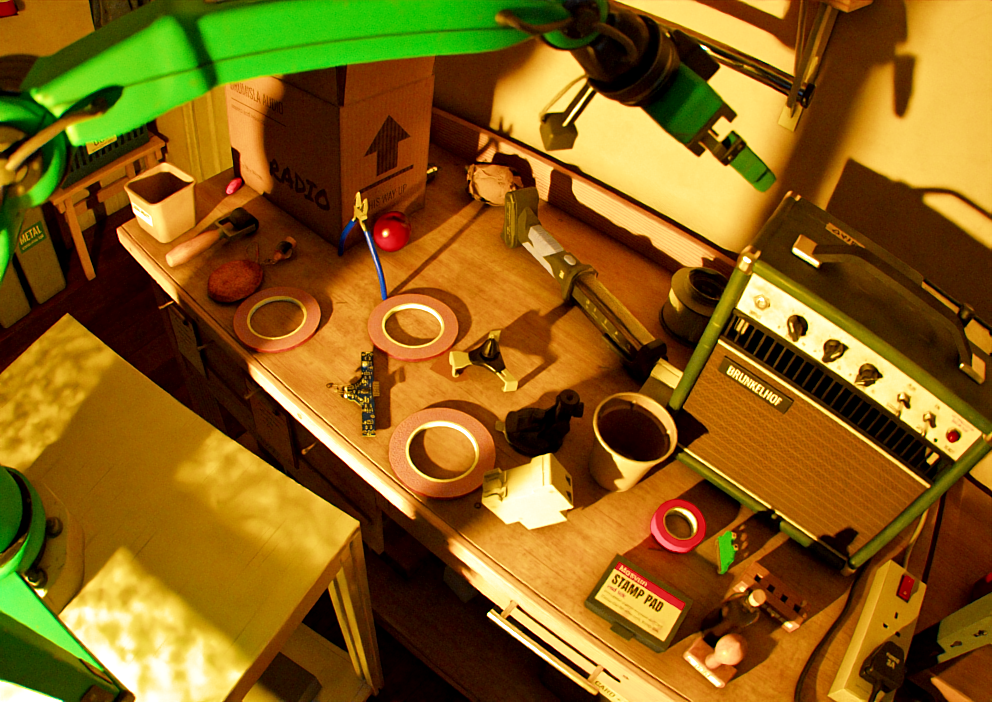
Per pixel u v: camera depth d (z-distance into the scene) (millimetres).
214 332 781
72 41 1718
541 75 960
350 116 754
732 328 606
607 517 666
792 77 542
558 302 890
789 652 567
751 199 848
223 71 273
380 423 713
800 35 537
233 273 829
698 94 381
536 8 315
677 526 666
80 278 2047
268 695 1026
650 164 930
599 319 829
